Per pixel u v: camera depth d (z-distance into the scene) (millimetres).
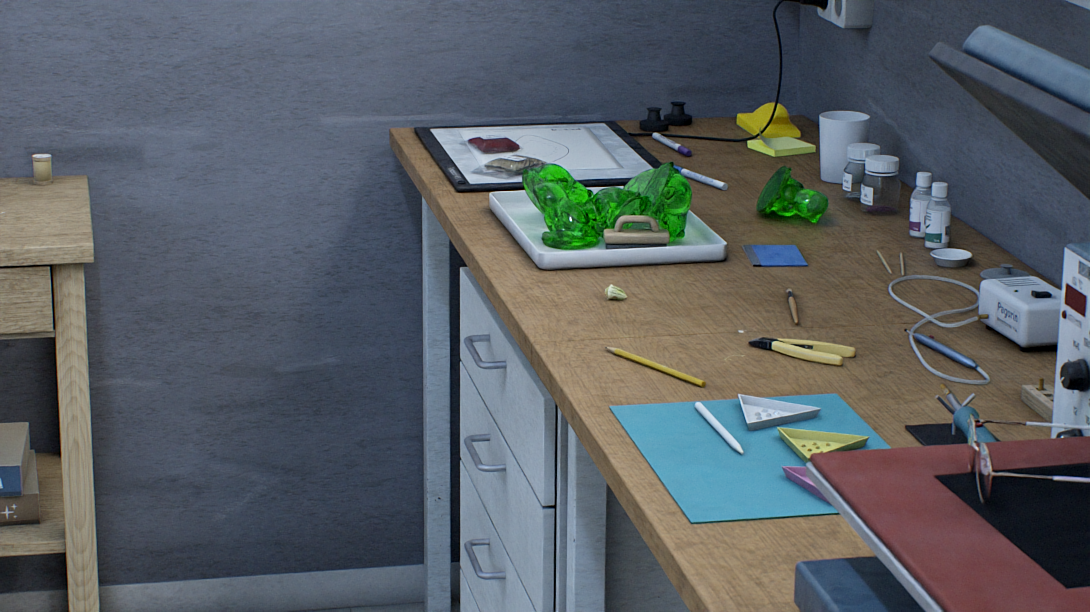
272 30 3856
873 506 1882
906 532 1830
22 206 3649
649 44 3986
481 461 3139
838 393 2586
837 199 3439
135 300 3933
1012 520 1855
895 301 2933
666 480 2317
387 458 4095
